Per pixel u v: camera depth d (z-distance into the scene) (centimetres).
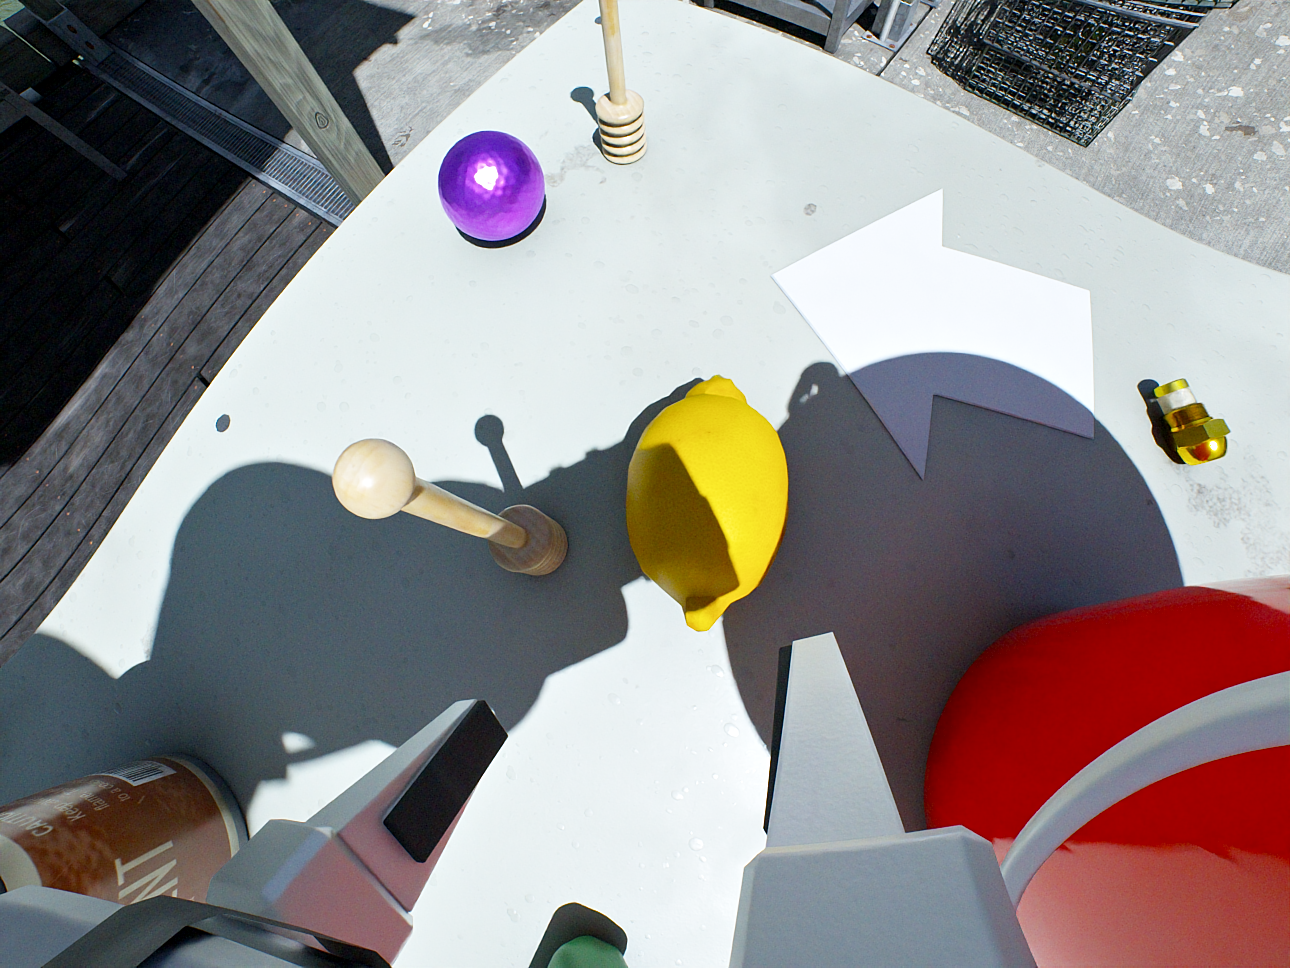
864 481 17.1
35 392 130.5
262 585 18.1
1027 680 11.4
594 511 17.7
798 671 5.4
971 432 17.1
